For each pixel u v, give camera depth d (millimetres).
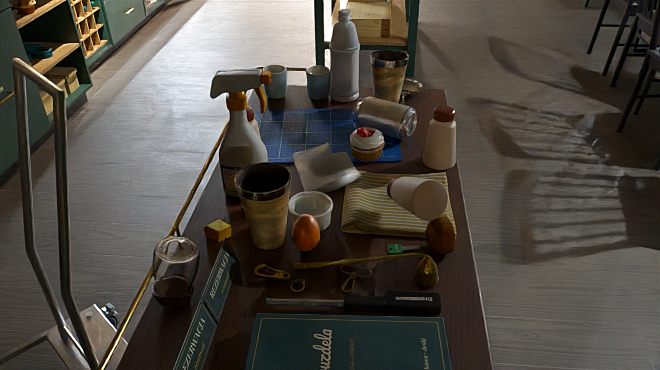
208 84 3560
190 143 2943
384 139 1125
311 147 1103
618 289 2019
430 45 4062
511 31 4278
